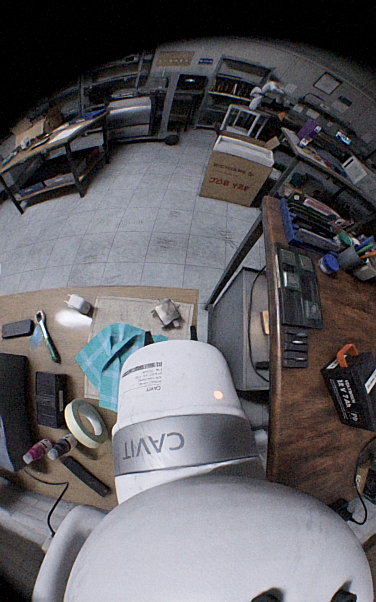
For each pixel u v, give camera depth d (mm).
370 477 361
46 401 263
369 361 278
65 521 102
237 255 607
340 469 366
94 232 987
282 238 353
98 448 353
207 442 63
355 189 954
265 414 1335
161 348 103
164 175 1189
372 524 266
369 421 282
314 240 347
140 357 99
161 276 1161
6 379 206
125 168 1047
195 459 58
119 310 399
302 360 320
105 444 361
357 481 377
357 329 408
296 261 346
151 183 1146
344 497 374
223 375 107
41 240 796
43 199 723
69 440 292
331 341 370
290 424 323
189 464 56
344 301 399
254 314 694
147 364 95
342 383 307
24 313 292
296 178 1356
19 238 674
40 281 827
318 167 858
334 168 848
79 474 307
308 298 355
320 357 356
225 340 898
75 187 865
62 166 556
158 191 1168
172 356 99
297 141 788
